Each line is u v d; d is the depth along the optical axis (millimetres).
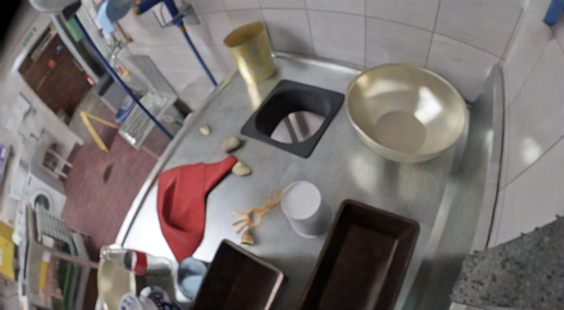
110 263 328
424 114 479
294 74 580
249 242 376
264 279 364
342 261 372
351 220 386
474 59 390
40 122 1012
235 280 361
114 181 1578
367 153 459
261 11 500
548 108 169
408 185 424
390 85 482
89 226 1374
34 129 914
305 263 375
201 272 344
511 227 190
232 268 349
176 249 390
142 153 1680
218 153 485
